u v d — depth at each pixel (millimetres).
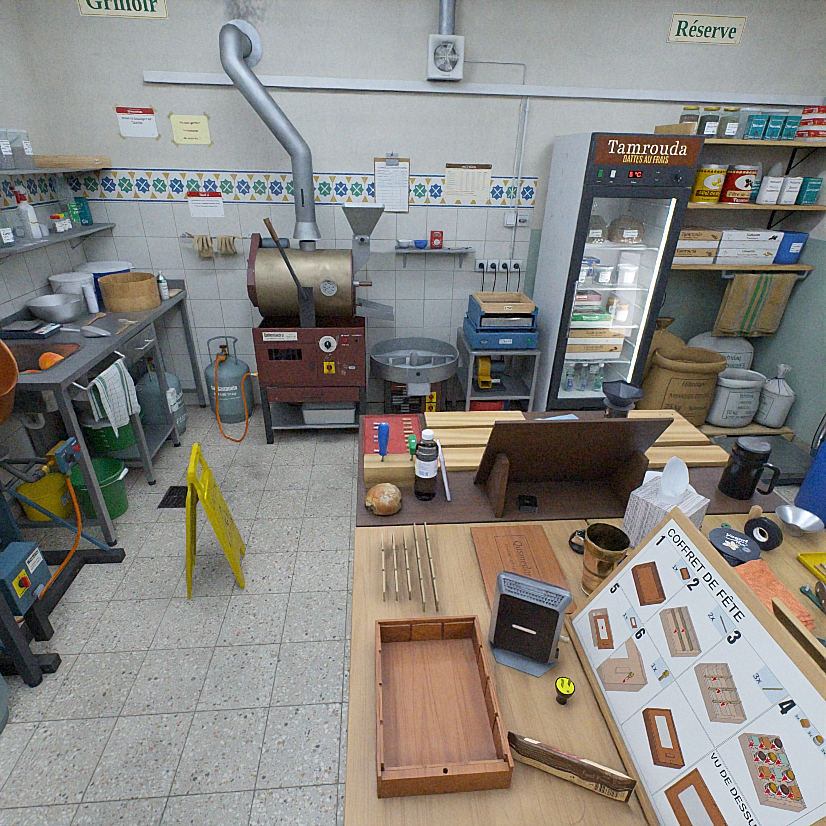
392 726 819
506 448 1270
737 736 657
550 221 3122
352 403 3447
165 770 1522
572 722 837
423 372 3040
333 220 3192
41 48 2675
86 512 2493
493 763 731
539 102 2976
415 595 1072
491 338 3083
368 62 2818
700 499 1162
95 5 2605
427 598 1066
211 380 3307
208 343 3277
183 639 1932
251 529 2508
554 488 1434
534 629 908
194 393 3681
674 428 1738
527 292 3522
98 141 2895
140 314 2795
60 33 2652
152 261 3224
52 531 2459
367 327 3547
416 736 806
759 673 665
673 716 743
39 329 2418
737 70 2979
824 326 3123
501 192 3192
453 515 1315
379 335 3581
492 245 3345
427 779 717
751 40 2913
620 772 770
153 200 3057
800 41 2934
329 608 2079
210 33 2701
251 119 2903
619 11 2798
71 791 1467
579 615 989
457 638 970
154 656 1864
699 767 683
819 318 3157
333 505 2691
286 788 1486
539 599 855
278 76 2786
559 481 1455
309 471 2975
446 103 2942
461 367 3680
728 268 3140
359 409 3445
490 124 3011
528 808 725
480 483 1435
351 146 3008
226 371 3301
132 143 2913
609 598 940
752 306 3277
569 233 2828
